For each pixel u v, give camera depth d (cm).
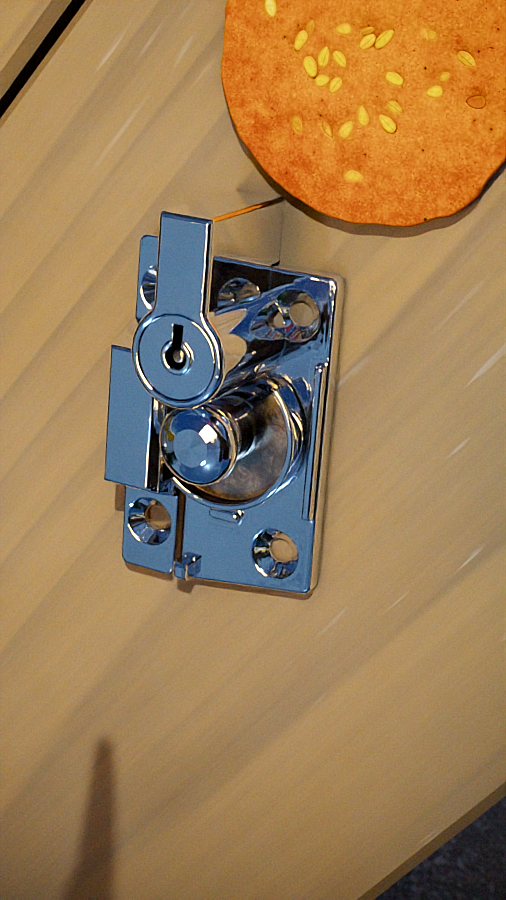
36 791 30.6
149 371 24.6
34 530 29.3
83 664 29.4
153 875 29.7
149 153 26.6
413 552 25.9
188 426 25.3
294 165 25.1
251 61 25.0
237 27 25.0
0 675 30.4
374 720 26.8
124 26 26.3
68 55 26.9
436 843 26.9
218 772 28.5
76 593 29.2
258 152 25.3
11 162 27.9
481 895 112.6
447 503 25.4
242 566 27.1
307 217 25.5
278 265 25.7
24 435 29.0
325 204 25.0
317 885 28.1
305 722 27.5
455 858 112.9
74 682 29.6
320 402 25.6
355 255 25.3
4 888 31.5
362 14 24.0
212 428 25.2
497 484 25.0
